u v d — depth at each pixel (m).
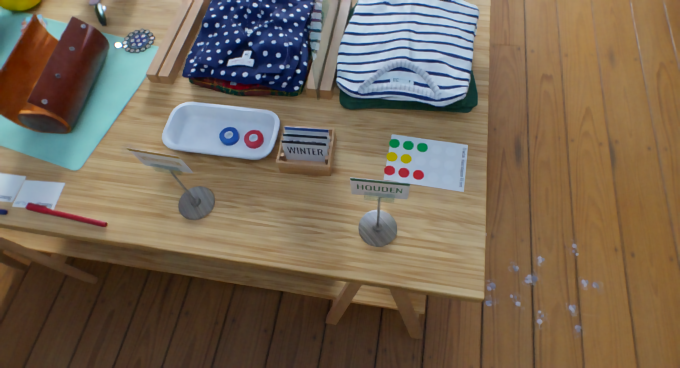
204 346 1.346
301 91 0.812
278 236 0.687
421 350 1.304
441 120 0.771
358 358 1.304
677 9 1.877
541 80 1.744
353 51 0.812
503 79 1.758
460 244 0.664
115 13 0.950
